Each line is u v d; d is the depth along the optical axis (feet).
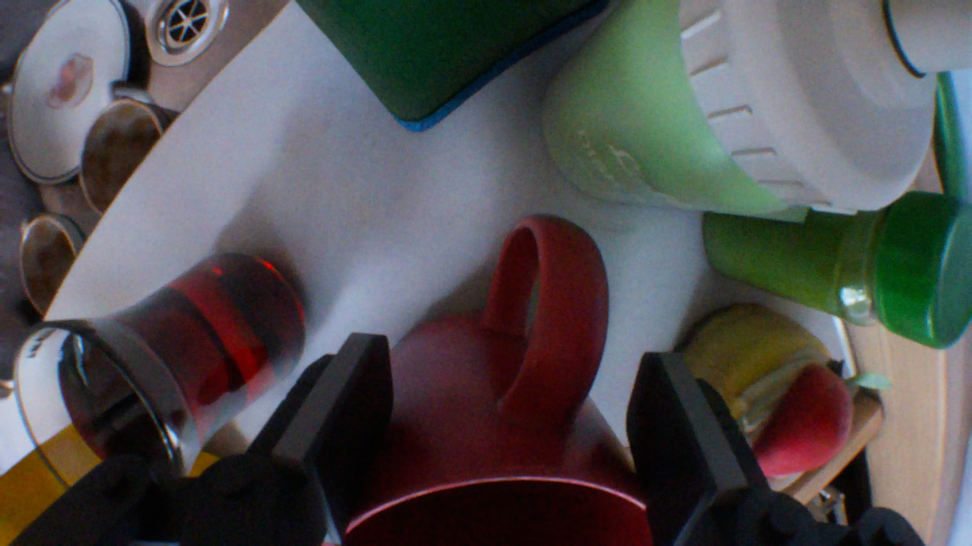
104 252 0.481
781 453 0.361
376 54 0.352
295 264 0.498
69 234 0.721
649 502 0.216
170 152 0.456
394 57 0.354
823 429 0.339
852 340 0.547
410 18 0.346
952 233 0.173
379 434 0.271
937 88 0.263
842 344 0.558
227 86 0.442
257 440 0.194
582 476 0.212
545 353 0.240
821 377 0.361
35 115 0.884
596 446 0.250
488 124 0.469
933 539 0.463
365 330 0.520
